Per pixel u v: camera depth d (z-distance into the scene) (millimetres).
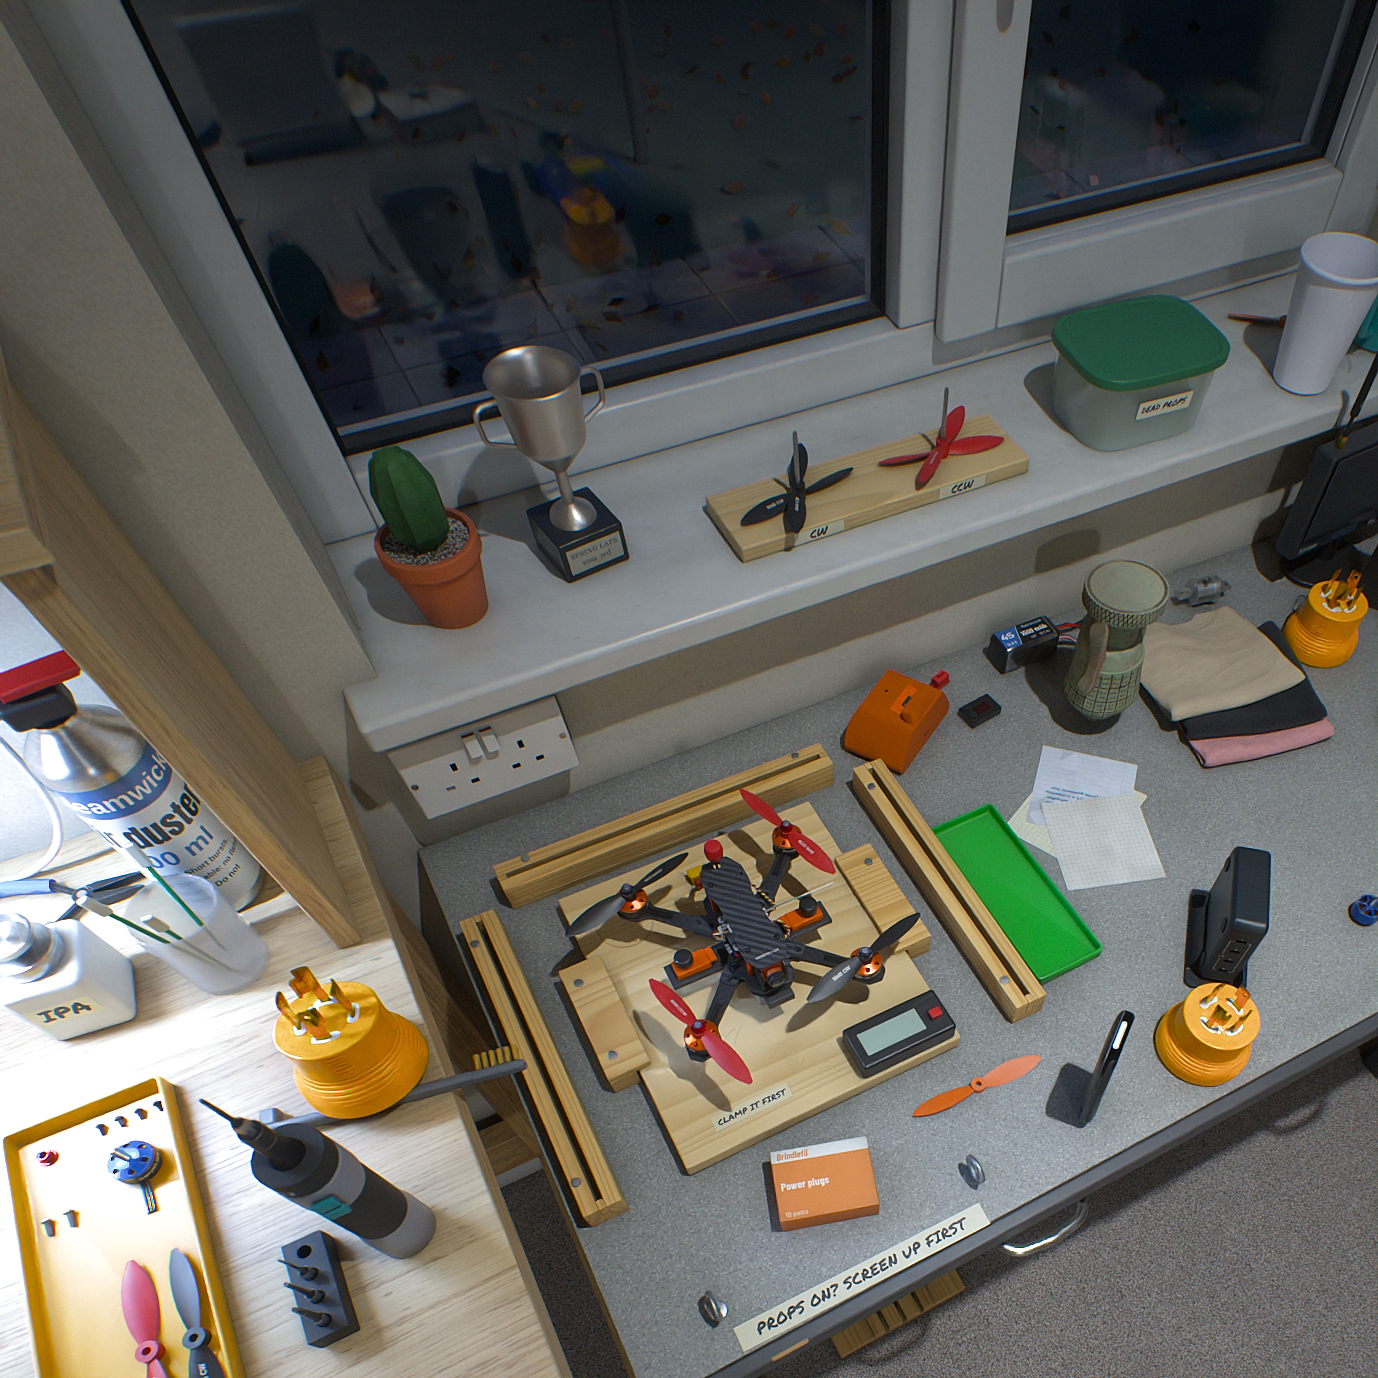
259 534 647
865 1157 776
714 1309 715
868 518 873
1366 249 930
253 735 686
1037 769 1006
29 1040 674
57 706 570
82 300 517
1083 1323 1497
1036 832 968
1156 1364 1474
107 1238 610
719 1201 784
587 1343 1456
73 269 506
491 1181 657
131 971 693
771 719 1024
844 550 860
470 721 788
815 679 1008
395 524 719
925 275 901
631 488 887
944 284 900
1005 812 979
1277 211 1005
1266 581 1154
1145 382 878
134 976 700
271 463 695
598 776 969
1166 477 952
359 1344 591
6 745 619
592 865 907
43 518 439
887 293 922
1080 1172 808
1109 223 942
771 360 902
